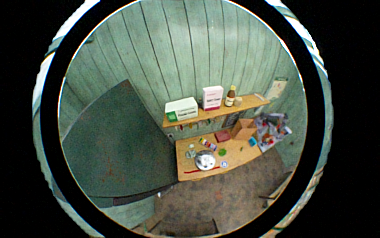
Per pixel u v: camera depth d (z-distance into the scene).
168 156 0.813
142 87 0.469
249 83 0.520
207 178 1.251
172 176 0.732
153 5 0.114
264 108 0.863
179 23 0.217
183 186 1.217
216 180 1.174
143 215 0.549
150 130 0.561
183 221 0.645
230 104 0.519
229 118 0.874
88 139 0.119
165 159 0.700
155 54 0.331
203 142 0.967
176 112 0.481
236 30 0.220
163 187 0.463
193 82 0.498
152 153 0.496
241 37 0.248
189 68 0.420
